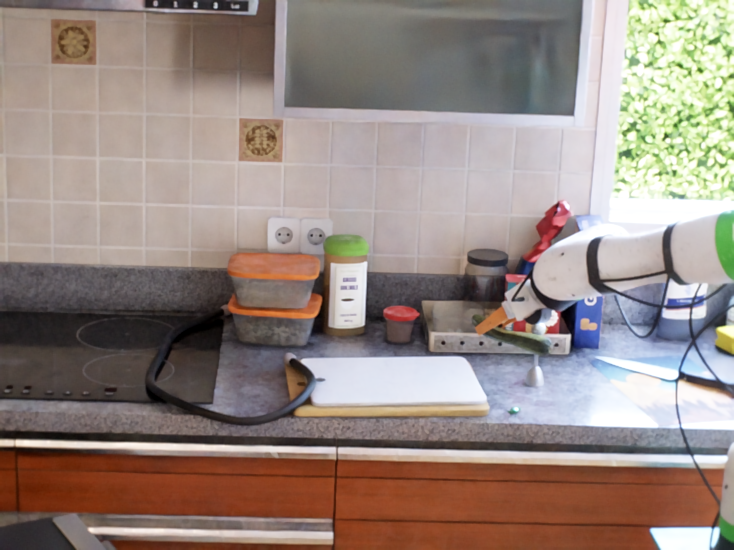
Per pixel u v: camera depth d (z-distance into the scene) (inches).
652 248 113.92
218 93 144.09
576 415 129.94
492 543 131.89
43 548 108.21
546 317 128.03
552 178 147.30
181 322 145.97
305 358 139.31
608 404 132.35
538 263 119.57
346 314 144.16
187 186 146.45
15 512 129.95
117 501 129.78
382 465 129.61
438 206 147.72
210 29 142.43
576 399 133.08
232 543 131.16
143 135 145.00
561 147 146.53
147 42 142.59
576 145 146.49
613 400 133.20
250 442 128.41
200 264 148.59
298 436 127.81
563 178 147.34
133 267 147.72
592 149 146.64
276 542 130.39
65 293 148.16
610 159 146.79
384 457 128.55
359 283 143.72
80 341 140.53
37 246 147.61
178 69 143.44
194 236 147.81
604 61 144.19
